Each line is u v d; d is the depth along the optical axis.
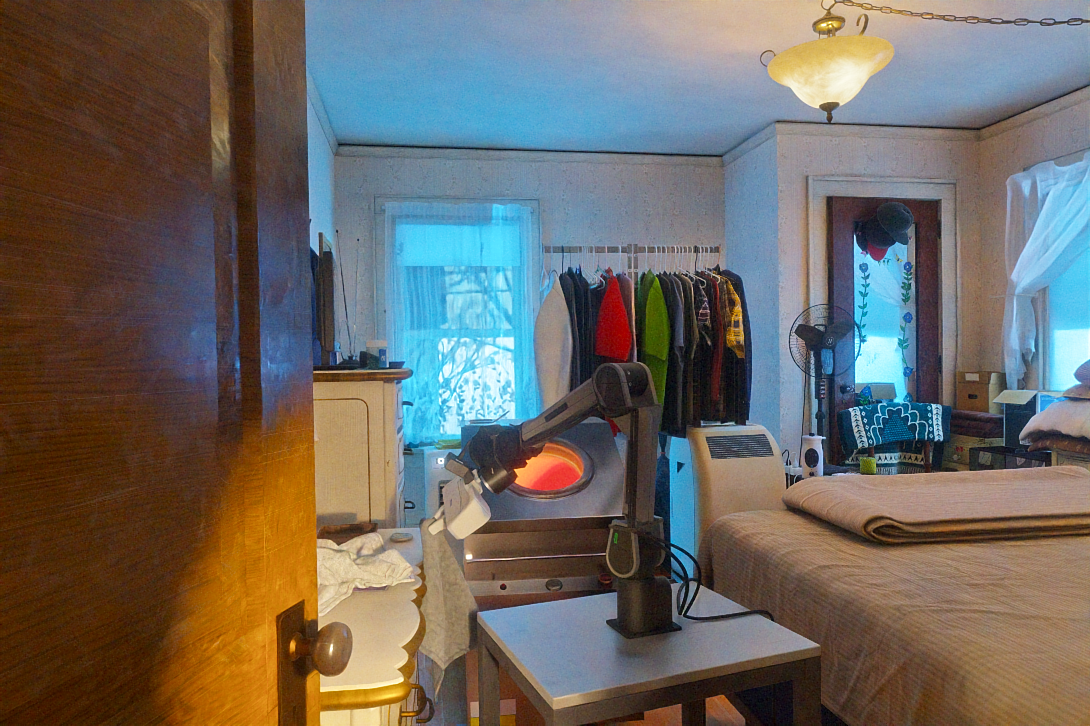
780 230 4.167
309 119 3.456
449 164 4.575
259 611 0.715
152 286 0.581
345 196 4.474
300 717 0.775
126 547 0.551
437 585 1.406
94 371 0.524
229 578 0.676
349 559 1.269
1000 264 4.235
